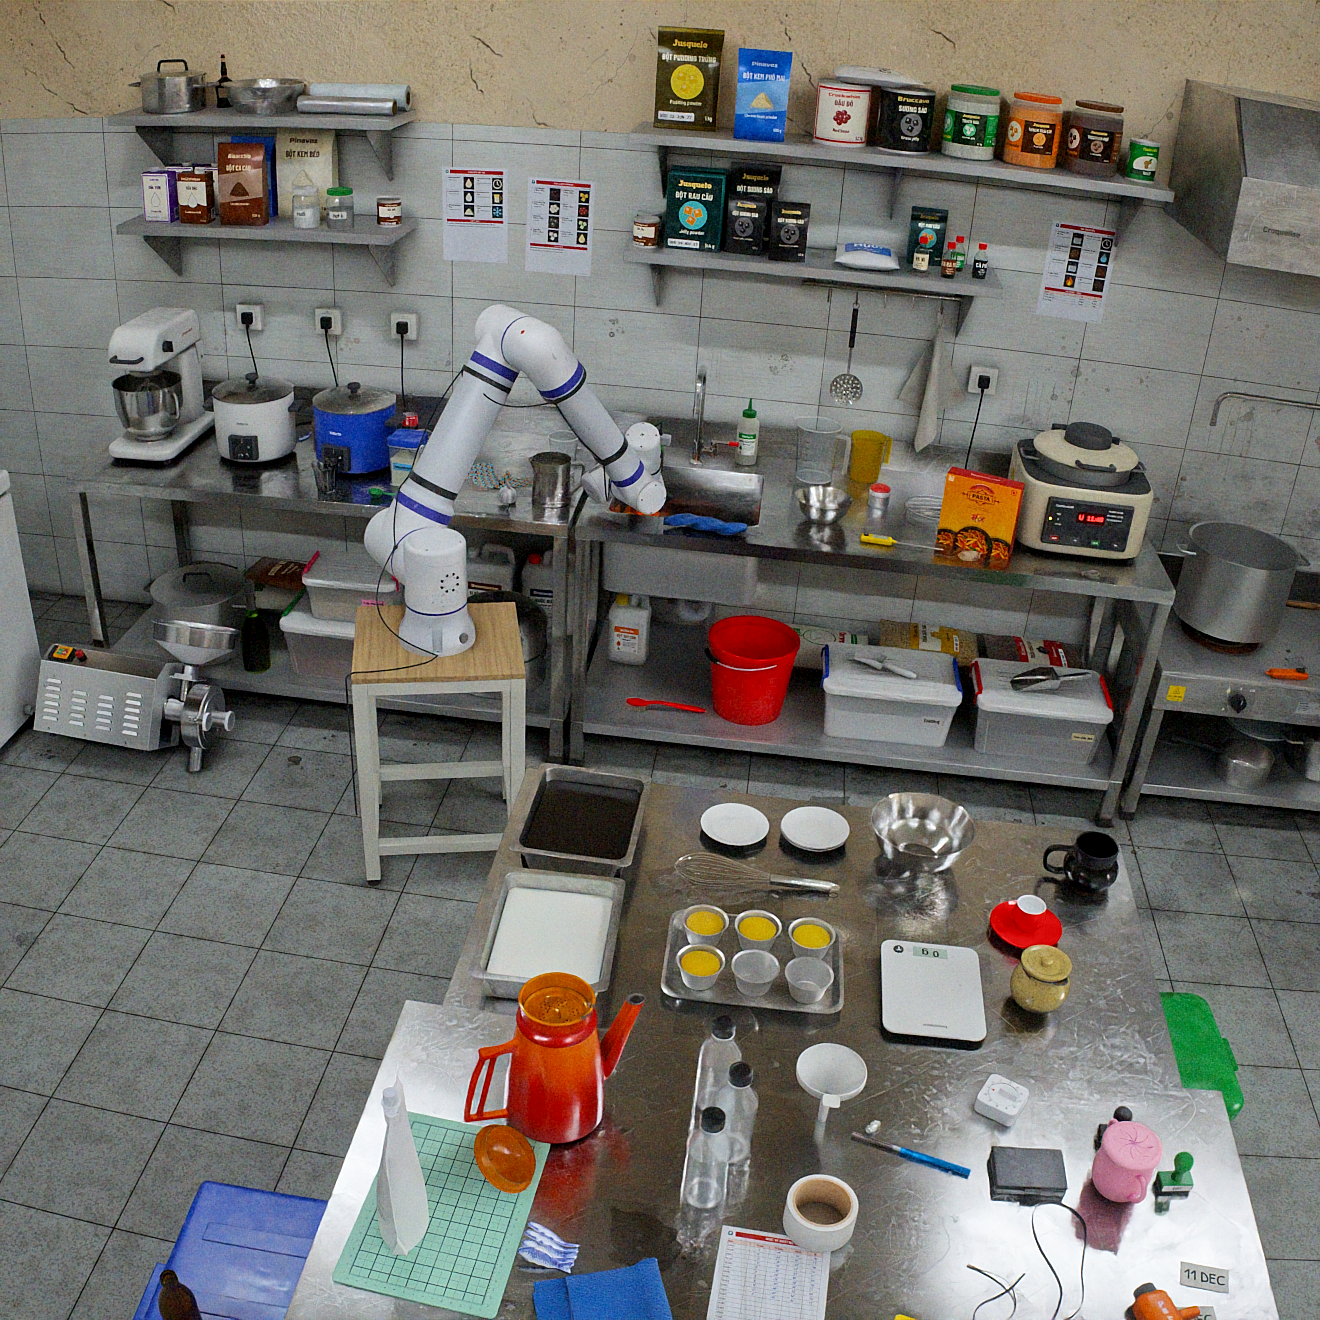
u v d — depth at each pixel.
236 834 3.688
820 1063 1.848
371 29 3.727
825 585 4.457
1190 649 3.843
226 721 3.901
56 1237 2.473
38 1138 2.688
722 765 4.142
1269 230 3.043
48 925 3.289
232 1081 2.897
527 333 3.184
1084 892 2.379
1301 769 3.991
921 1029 2.042
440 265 4.070
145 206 3.842
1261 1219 2.671
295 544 4.633
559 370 3.226
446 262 4.063
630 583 3.864
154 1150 2.701
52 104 3.933
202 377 4.355
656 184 3.866
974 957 2.195
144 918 3.349
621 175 3.865
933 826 2.497
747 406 4.180
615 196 3.899
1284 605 3.772
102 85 3.888
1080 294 3.861
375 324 4.192
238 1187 2.225
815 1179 1.705
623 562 3.833
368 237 3.774
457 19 3.688
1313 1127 2.906
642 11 3.620
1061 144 3.654
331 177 3.868
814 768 4.155
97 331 4.313
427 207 3.982
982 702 3.865
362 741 3.299
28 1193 2.558
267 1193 2.220
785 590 4.486
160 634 3.829
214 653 3.884
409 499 3.332
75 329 4.318
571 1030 1.716
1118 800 4.079
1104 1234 1.685
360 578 4.006
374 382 4.293
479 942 2.098
